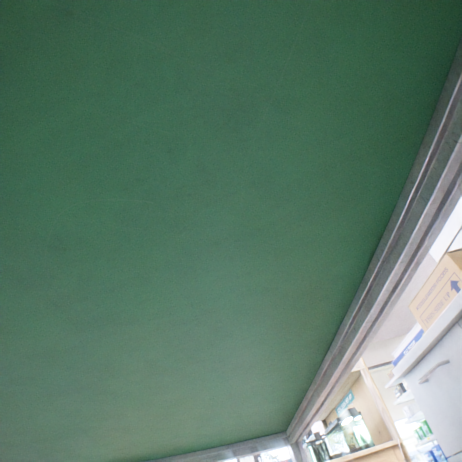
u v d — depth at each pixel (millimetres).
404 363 967
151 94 269
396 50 281
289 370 749
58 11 214
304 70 280
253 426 1043
